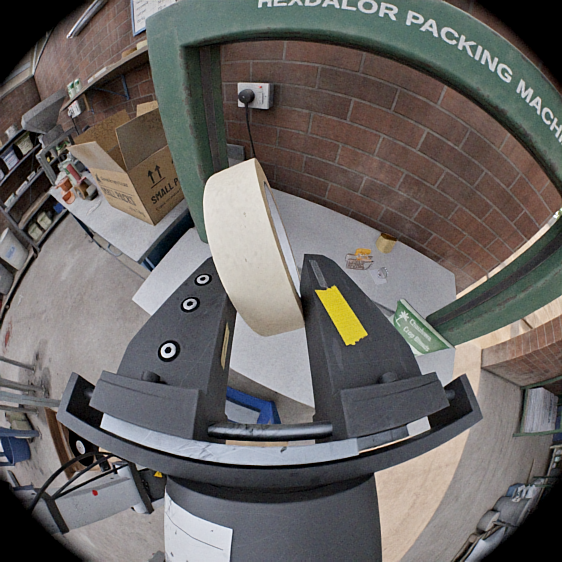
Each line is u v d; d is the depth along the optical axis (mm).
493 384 1032
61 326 1028
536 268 140
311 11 59
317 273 88
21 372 644
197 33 92
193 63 146
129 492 109
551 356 444
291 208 661
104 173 391
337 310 71
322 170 656
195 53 133
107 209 577
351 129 477
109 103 577
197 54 137
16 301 970
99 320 1132
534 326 1317
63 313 1088
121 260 1220
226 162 368
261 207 68
